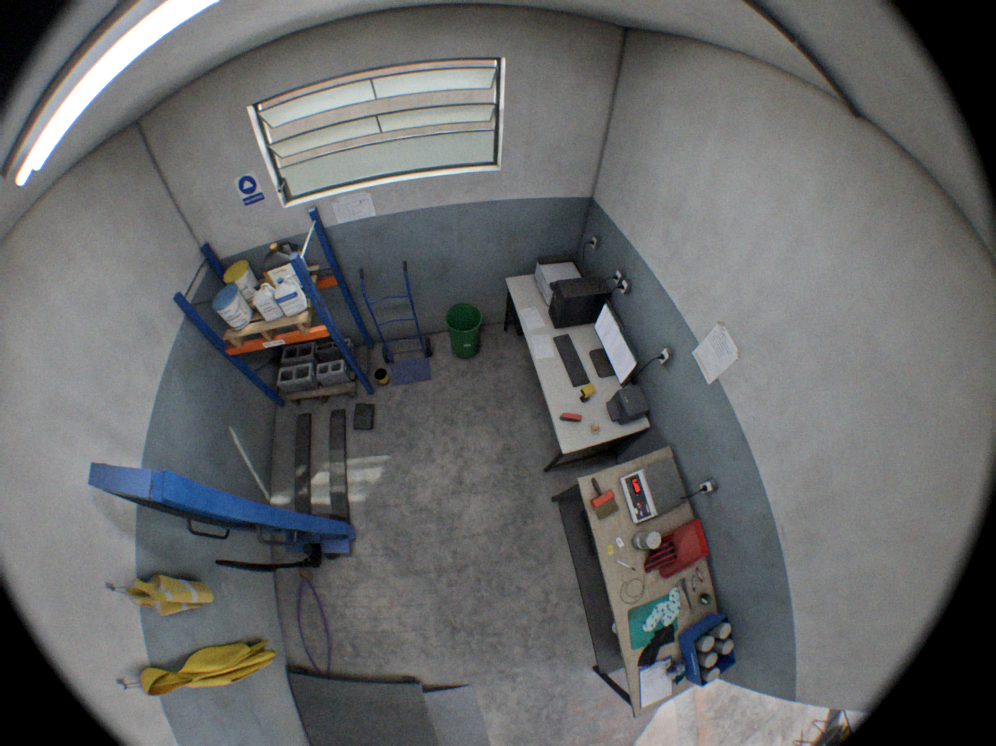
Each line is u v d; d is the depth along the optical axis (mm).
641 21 776
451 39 1146
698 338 1405
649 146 1406
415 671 1445
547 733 1037
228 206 1570
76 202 443
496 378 2991
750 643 669
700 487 1411
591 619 1583
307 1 433
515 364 3082
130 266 972
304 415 2641
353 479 2393
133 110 479
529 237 2494
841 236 486
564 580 1921
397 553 2051
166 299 1333
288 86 1115
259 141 1328
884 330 361
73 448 443
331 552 1838
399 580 1919
